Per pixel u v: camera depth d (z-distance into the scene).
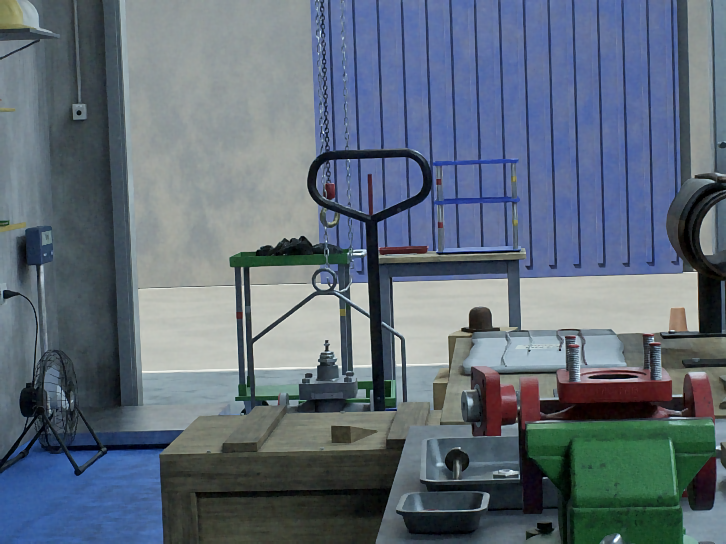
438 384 6.272
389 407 6.245
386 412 4.146
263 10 15.236
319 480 3.680
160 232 15.447
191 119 15.352
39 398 7.093
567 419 1.523
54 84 8.222
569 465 1.445
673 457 1.432
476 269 7.703
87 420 7.720
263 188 15.354
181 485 3.702
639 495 1.411
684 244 3.042
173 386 9.284
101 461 7.177
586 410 1.520
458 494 1.874
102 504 6.324
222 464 3.692
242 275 15.424
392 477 3.669
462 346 3.345
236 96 15.309
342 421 4.039
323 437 3.835
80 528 5.943
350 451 3.671
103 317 8.289
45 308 7.742
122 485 6.660
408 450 2.275
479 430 2.312
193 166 15.382
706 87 15.021
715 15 7.902
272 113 15.298
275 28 15.241
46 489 6.636
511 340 3.247
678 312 7.749
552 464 1.451
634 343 3.297
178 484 3.702
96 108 8.217
